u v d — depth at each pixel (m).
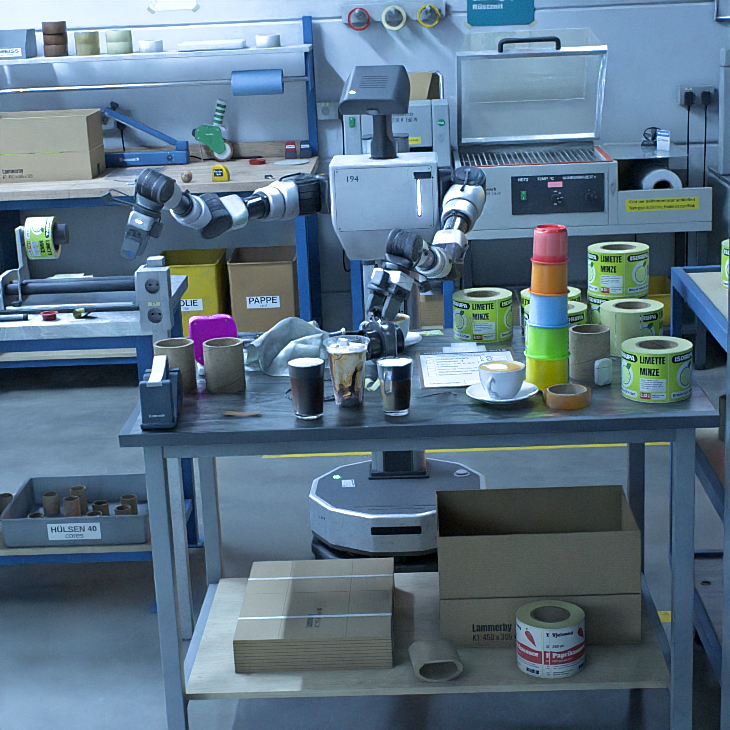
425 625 3.546
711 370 6.402
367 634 3.328
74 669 3.924
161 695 3.761
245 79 6.560
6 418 6.181
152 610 4.251
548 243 3.110
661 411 3.016
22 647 4.066
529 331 3.183
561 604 3.348
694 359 6.585
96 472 5.462
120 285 4.150
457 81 6.405
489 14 6.704
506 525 3.659
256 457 5.546
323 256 7.012
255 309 6.427
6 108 6.878
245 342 3.607
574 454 5.416
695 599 3.664
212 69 6.805
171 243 7.018
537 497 3.638
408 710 3.629
